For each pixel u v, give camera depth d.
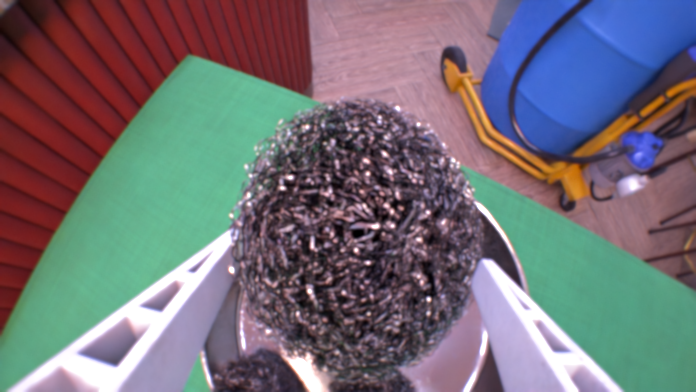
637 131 0.767
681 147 1.358
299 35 0.908
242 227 0.079
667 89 0.600
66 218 0.319
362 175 0.085
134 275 0.305
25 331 0.269
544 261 0.339
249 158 0.359
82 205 0.327
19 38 0.246
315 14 1.445
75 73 0.339
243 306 0.299
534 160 1.080
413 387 0.264
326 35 1.394
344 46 1.374
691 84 0.524
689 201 1.239
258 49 0.752
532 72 0.854
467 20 1.507
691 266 0.828
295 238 0.074
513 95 0.940
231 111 0.380
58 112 0.337
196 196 0.340
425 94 1.305
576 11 0.606
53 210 0.389
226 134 0.369
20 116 0.286
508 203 0.360
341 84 1.295
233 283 0.291
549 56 0.772
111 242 0.315
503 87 1.007
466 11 1.535
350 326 0.085
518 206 0.360
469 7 1.552
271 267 0.075
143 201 0.334
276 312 0.081
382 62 1.352
